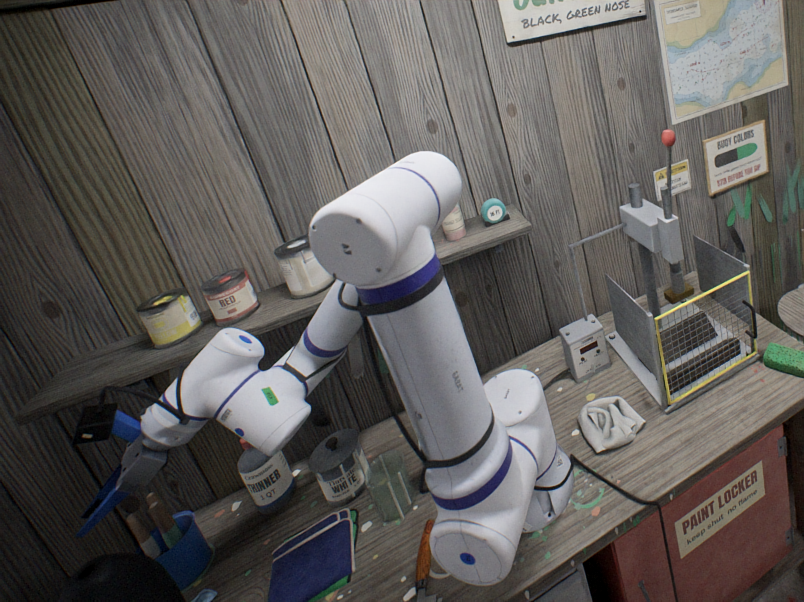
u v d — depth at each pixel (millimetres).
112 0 978
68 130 983
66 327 1038
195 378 863
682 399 1224
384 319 683
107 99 1001
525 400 978
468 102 1335
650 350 1180
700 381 1269
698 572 1210
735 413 1167
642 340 1213
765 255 1995
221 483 1231
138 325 1094
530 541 970
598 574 1427
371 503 1121
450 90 1307
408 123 1274
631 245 1676
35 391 1034
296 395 934
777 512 1318
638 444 1136
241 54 1088
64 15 950
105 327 1068
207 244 1124
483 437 781
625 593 1104
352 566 977
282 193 1174
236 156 1118
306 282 1098
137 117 1027
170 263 1100
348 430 1192
